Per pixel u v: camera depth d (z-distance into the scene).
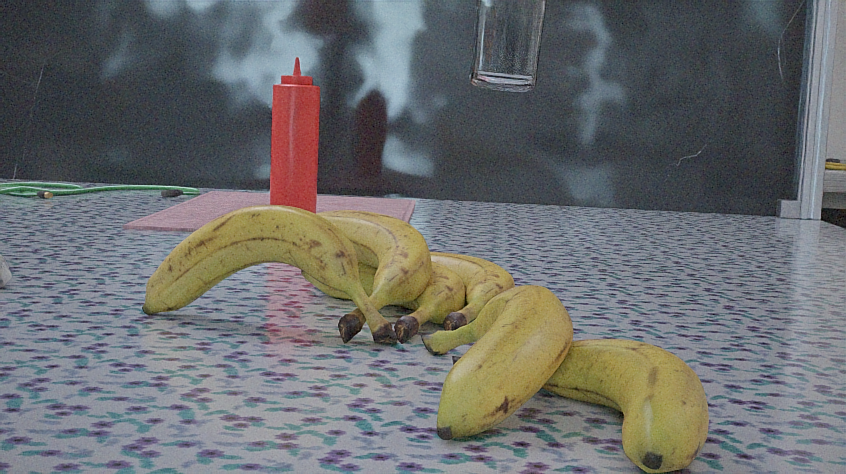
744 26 1.612
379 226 0.736
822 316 0.808
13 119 1.707
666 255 1.123
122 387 0.530
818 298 0.890
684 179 1.645
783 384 0.593
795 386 0.590
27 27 1.688
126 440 0.449
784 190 1.636
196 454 0.436
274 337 0.656
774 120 1.625
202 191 1.640
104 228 1.145
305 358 0.606
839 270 1.065
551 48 1.635
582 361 0.529
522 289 0.549
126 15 1.675
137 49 1.680
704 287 0.922
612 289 0.891
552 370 0.498
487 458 0.447
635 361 0.492
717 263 1.078
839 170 1.742
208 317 0.707
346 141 1.674
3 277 0.774
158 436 0.456
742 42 1.615
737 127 1.630
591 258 1.075
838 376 0.618
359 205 1.483
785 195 1.637
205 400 0.514
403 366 0.598
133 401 0.507
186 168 1.697
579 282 0.920
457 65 1.648
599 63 1.633
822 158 1.598
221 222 0.674
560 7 1.627
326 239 0.649
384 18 1.648
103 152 1.703
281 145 1.243
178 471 0.415
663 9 1.617
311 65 1.664
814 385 0.594
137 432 0.461
